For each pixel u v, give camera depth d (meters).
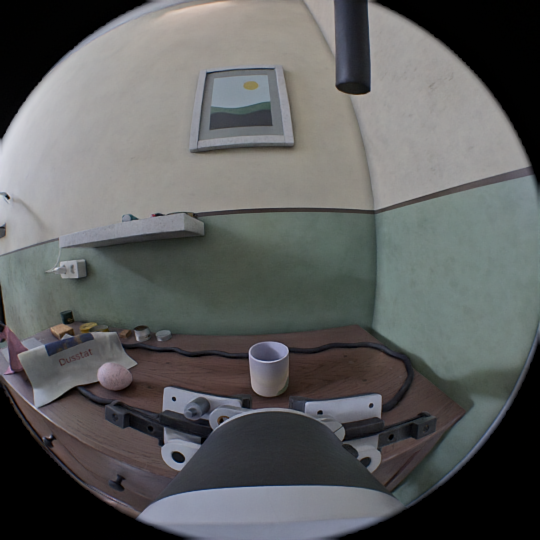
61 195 0.496
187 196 0.520
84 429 0.123
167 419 0.060
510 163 0.084
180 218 0.368
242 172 0.518
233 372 0.352
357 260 0.547
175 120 0.492
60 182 0.489
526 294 0.083
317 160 0.518
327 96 0.494
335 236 0.539
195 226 0.445
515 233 0.104
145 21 0.376
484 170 0.139
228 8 0.402
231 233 0.532
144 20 0.373
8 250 0.496
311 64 0.475
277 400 0.264
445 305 0.266
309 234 0.537
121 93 0.461
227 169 0.516
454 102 0.138
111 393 0.226
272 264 0.542
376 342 0.410
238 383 0.315
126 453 0.118
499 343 0.120
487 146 0.116
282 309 0.555
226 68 0.449
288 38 0.452
